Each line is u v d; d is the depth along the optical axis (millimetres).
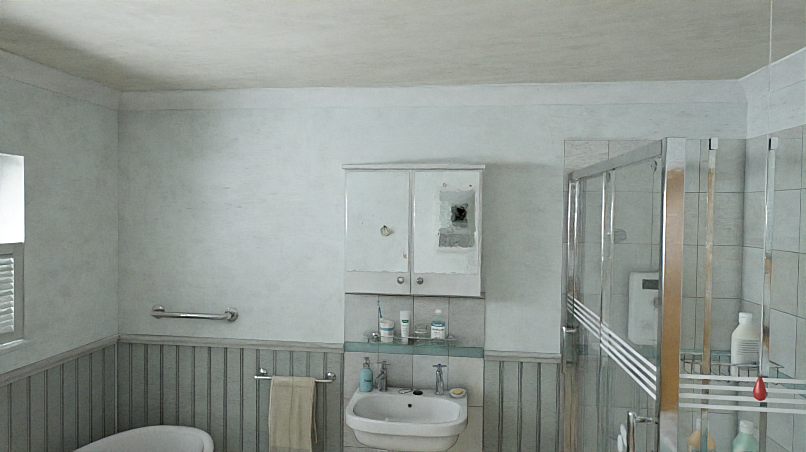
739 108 2381
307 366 2659
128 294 2790
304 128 2644
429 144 2565
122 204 2782
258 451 2708
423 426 2142
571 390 2476
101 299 2670
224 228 2712
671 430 1299
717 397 1294
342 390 2640
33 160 2235
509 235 2527
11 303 2152
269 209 2678
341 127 2620
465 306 2554
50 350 2344
